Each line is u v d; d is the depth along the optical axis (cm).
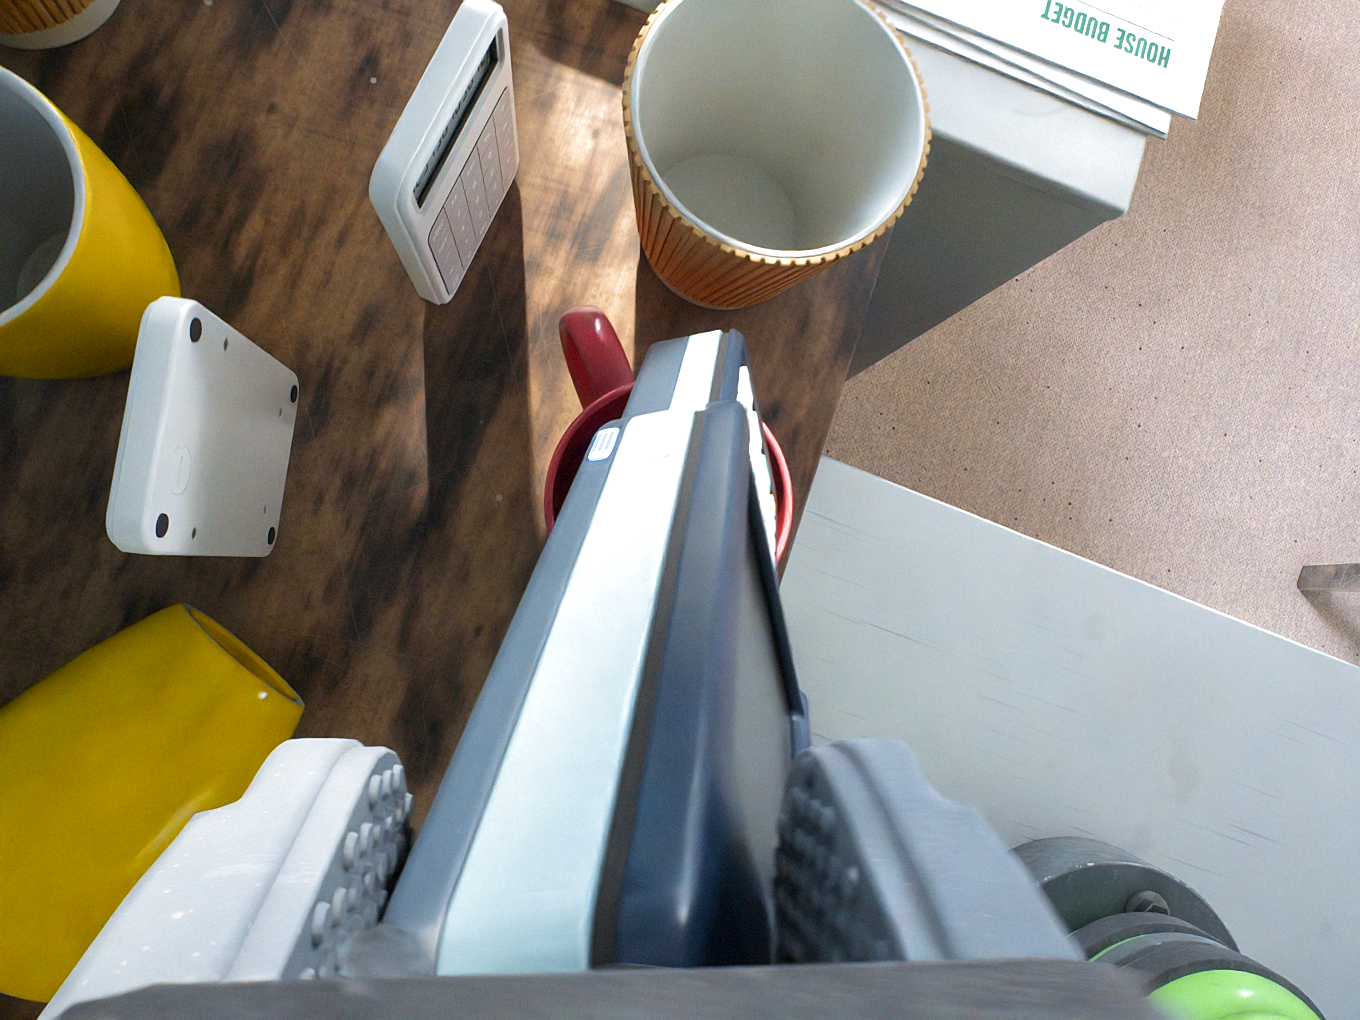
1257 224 130.7
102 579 35.0
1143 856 53.5
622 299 39.2
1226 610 125.0
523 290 38.6
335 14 38.2
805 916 9.1
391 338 37.5
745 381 24.5
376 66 38.3
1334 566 122.2
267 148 37.3
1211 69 131.5
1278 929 54.6
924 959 6.4
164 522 25.5
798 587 51.4
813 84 34.3
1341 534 128.9
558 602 12.6
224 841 7.0
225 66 37.3
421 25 38.7
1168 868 53.7
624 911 7.8
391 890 9.0
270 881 6.6
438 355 37.8
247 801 7.5
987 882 7.1
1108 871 48.3
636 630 11.5
